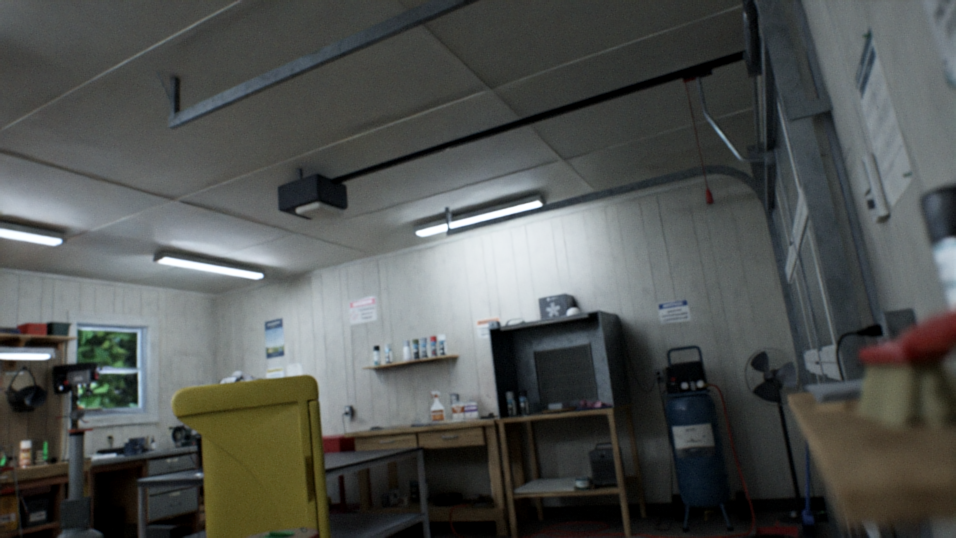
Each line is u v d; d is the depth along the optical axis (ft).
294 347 21.649
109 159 11.070
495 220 15.508
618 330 16.347
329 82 9.385
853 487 0.856
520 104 10.852
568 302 16.683
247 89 7.961
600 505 16.154
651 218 16.663
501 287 18.379
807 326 9.896
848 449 1.165
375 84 9.606
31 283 17.669
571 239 17.607
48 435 17.209
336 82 9.409
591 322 16.451
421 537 16.109
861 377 4.488
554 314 16.689
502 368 16.350
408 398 19.267
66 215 13.574
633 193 16.889
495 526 16.449
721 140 13.646
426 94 10.112
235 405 9.571
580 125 12.026
